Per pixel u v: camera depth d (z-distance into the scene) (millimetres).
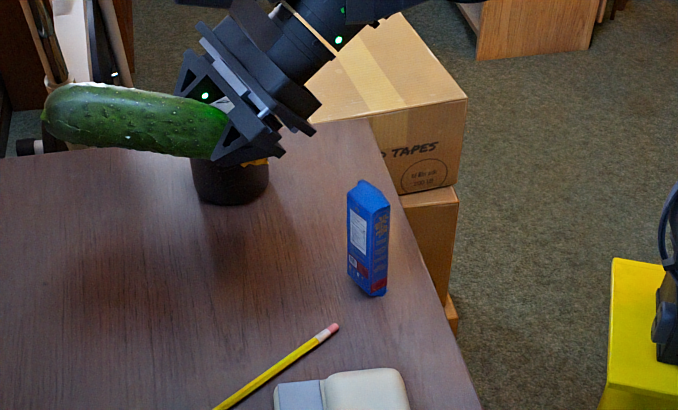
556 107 2259
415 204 1183
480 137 2156
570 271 1790
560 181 2020
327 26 610
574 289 1750
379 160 891
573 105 2266
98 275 762
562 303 1720
